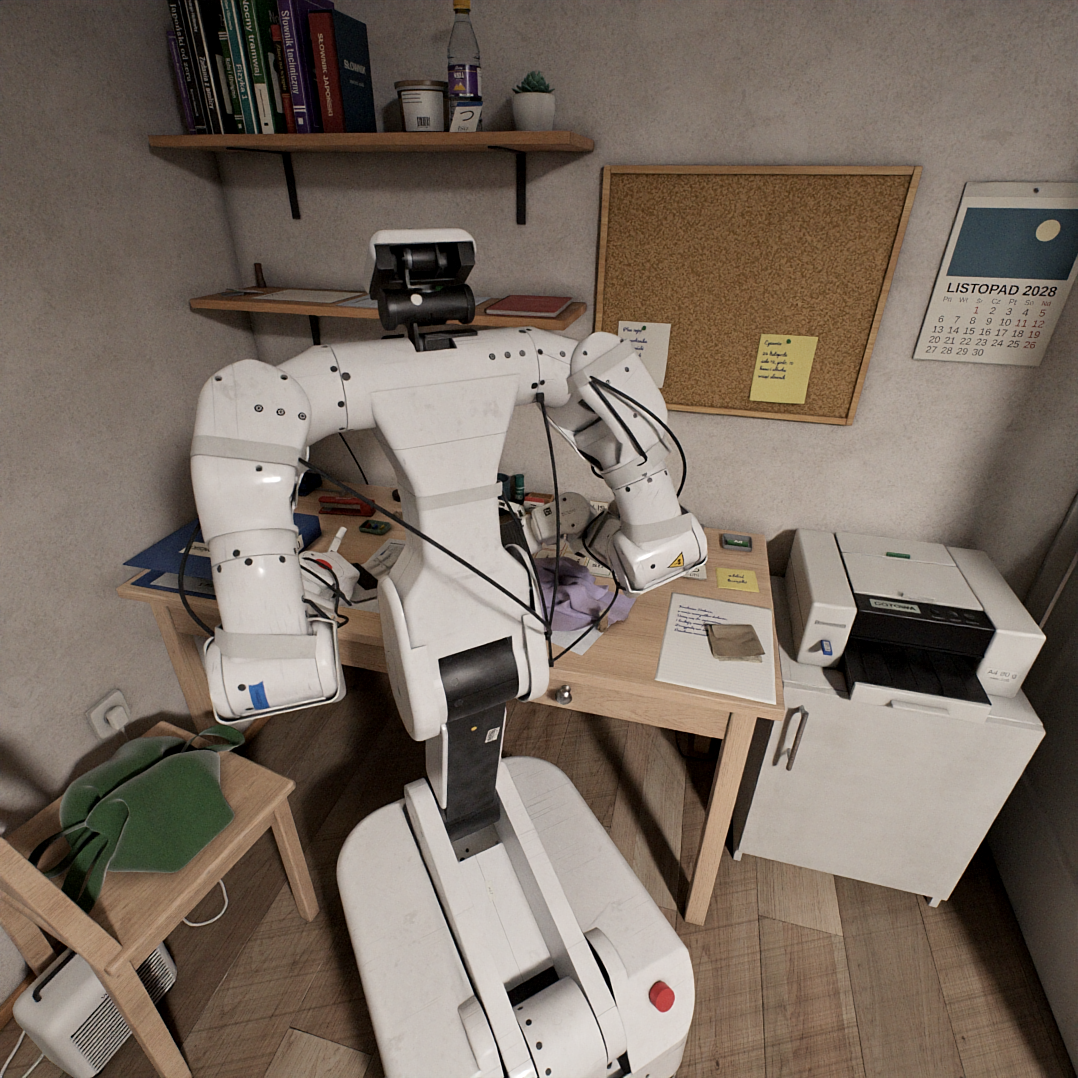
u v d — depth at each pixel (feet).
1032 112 3.626
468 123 3.856
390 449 2.503
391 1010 3.214
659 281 4.537
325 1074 3.975
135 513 4.688
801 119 3.912
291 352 5.641
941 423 4.549
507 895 3.907
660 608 4.305
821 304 4.342
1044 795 4.755
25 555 3.935
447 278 2.496
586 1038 3.155
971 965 4.574
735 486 5.180
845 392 4.577
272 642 2.106
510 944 3.728
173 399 4.886
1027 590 4.977
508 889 3.931
